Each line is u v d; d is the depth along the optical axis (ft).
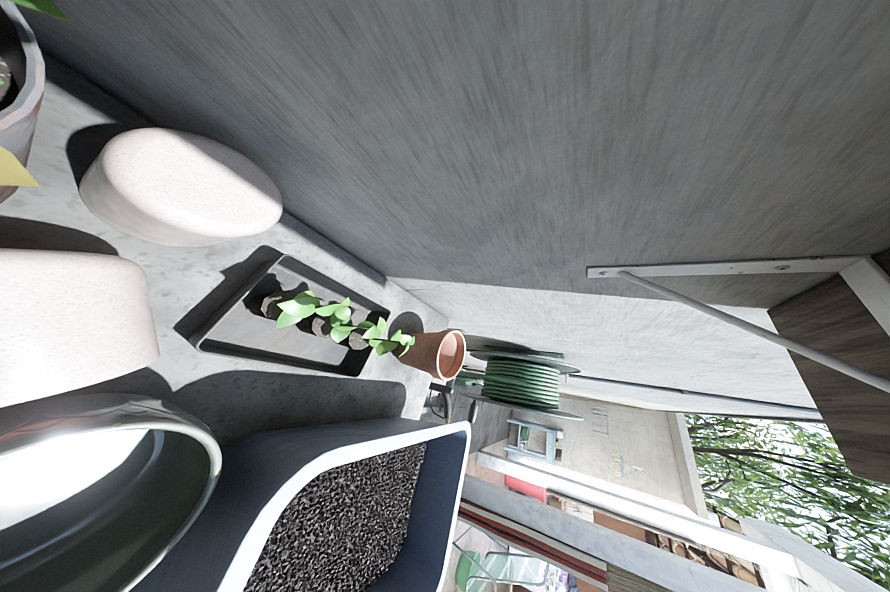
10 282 0.300
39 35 0.450
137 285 0.423
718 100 0.360
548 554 5.221
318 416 0.926
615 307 1.137
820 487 12.304
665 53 0.324
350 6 0.337
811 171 0.429
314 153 0.595
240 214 0.507
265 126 0.548
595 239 0.706
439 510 1.071
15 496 0.410
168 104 0.540
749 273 0.708
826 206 0.484
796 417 3.956
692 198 0.522
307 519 0.676
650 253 0.721
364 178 0.645
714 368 1.888
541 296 1.174
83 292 0.350
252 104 0.503
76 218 0.485
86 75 0.510
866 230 0.518
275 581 0.600
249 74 0.447
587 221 0.644
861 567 10.236
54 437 0.323
